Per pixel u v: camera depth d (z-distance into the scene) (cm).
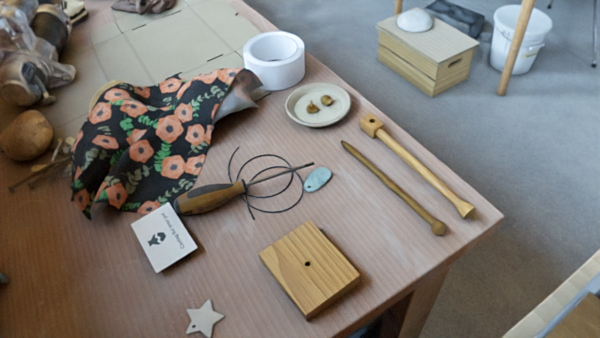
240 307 43.9
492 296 126.3
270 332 41.8
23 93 67.3
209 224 51.5
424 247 46.2
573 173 153.1
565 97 181.1
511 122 174.3
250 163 57.4
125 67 76.8
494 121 175.7
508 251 135.6
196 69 73.4
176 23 85.7
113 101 60.6
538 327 35.1
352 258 46.3
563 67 195.2
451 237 46.6
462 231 46.9
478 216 47.9
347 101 61.6
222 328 42.6
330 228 49.2
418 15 189.4
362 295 43.4
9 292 47.7
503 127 172.8
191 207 50.5
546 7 233.3
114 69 76.8
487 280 130.0
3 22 64.7
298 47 66.1
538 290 125.4
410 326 68.2
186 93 60.6
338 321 41.8
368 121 57.5
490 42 214.0
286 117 62.8
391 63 204.1
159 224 50.7
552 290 124.7
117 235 51.8
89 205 52.5
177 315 44.0
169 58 76.9
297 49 65.8
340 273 43.1
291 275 43.6
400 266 45.0
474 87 191.4
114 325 43.9
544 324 35.1
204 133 59.3
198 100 59.2
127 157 55.5
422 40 183.8
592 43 206.3
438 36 184.8
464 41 180.4
